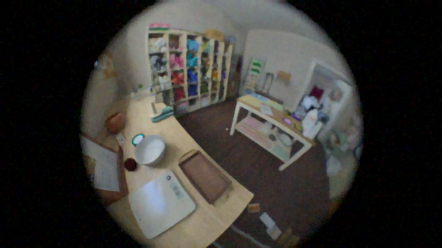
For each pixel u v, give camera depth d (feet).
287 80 6.589
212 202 0.663
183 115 6.446
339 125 3.934
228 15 3.798
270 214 2.178
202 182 0.848
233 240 1.459
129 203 0.421
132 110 1.790
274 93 8.648
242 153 4.570
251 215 2.238
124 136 1.088
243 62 9.245
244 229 1.789
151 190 0.613
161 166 0.907
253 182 3.359
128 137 1.101
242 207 0.678
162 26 1.826
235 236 1.587
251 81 9.345
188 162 1.011
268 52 6.575
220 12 3.298
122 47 1.447
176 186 0.727
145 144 0.990
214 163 1.072
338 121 3.957
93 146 0.358
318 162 4.064
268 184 3.261
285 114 3.160
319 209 1.603
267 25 4.082
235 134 5.649
